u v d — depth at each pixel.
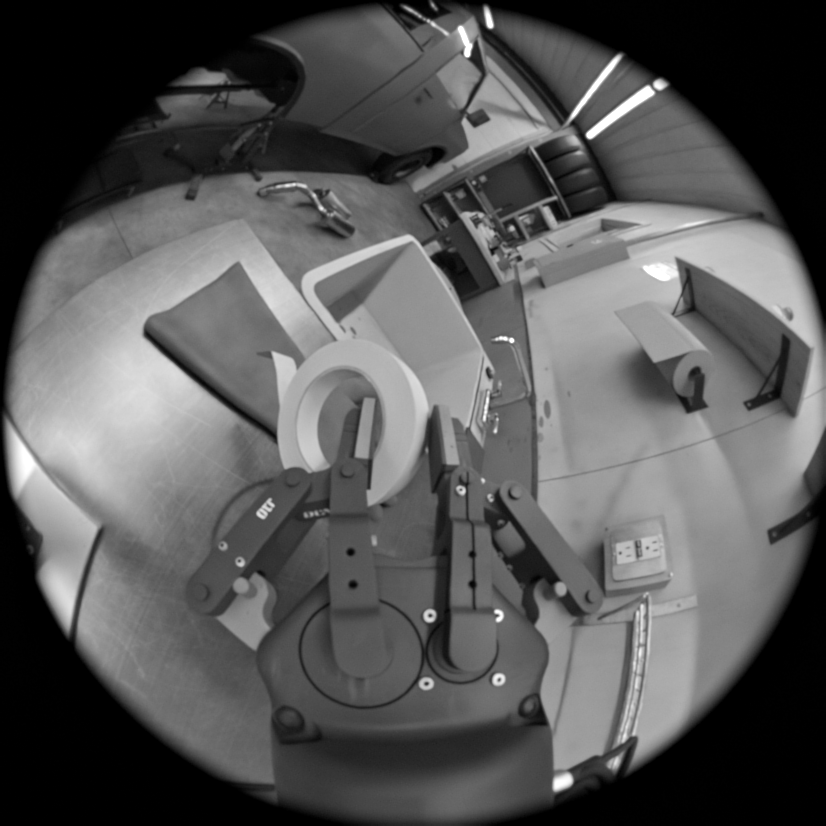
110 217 0.415
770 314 0.177
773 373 0.214
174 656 0.091
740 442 0.257
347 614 0.051
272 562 0.072
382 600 0.061
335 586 0.057
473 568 0.066
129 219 0.516
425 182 3.548
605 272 1.070
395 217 2.747
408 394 0.119
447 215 3.957
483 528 0.076
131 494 0.118
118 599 0.077
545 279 1.306
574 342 0.816
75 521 0.066
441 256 2.971
